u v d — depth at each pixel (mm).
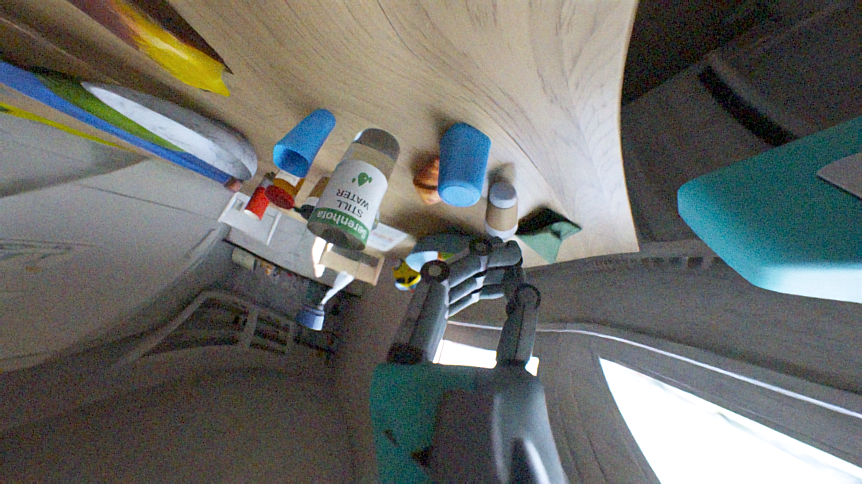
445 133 244
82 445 1317
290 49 163
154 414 1412
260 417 1361
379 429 56
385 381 61
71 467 1236
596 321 452
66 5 220
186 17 179
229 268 1973
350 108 226
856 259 96
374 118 242
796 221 103
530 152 226
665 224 362
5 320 1170
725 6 499
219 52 190
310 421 1415
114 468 1195
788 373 331
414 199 424
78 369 1545
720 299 365
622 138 481
